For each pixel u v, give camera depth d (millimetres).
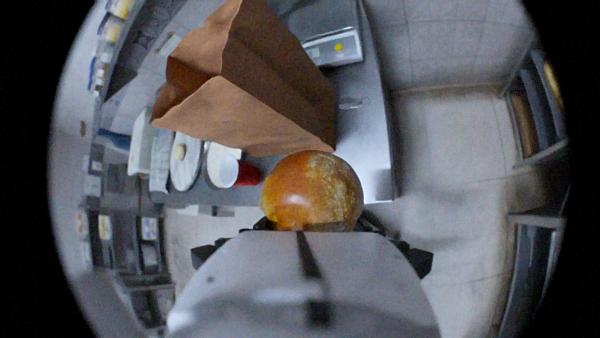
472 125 1008
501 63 718
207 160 719
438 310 940
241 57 227
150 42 672
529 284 472
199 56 364
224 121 314
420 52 887
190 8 578
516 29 415
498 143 895
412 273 67
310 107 428
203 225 2073
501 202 846
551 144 416
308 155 189
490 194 900
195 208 1488
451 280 946
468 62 845
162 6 503
